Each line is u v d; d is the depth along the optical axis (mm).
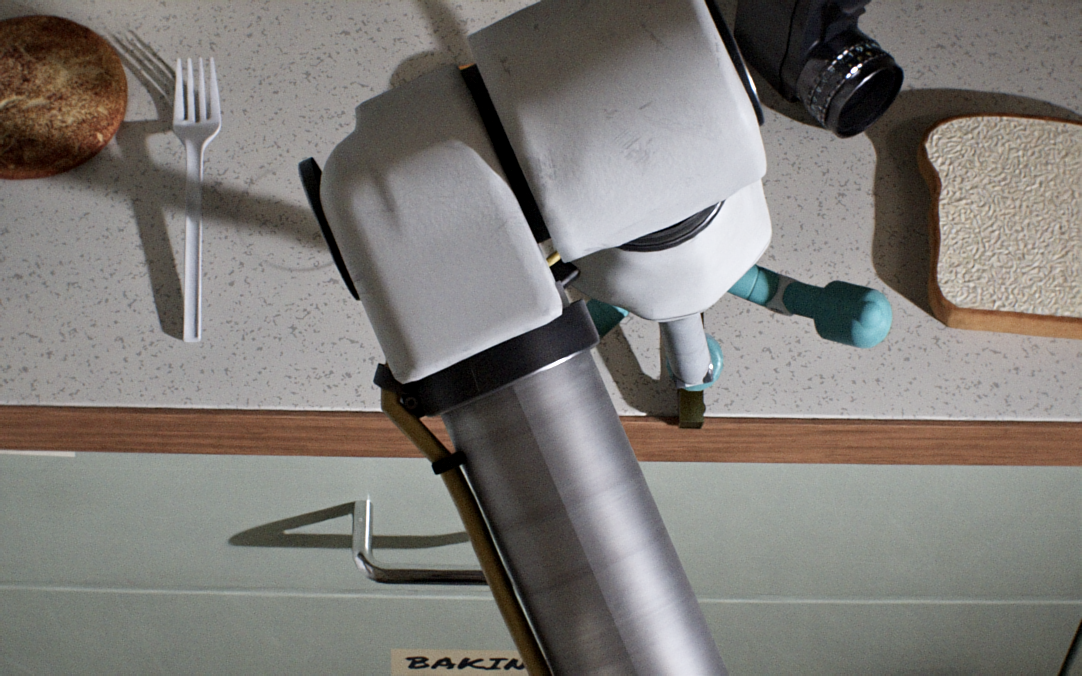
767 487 1304
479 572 1293
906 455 1232
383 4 1331
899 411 1217
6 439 1218
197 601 1393
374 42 1318
